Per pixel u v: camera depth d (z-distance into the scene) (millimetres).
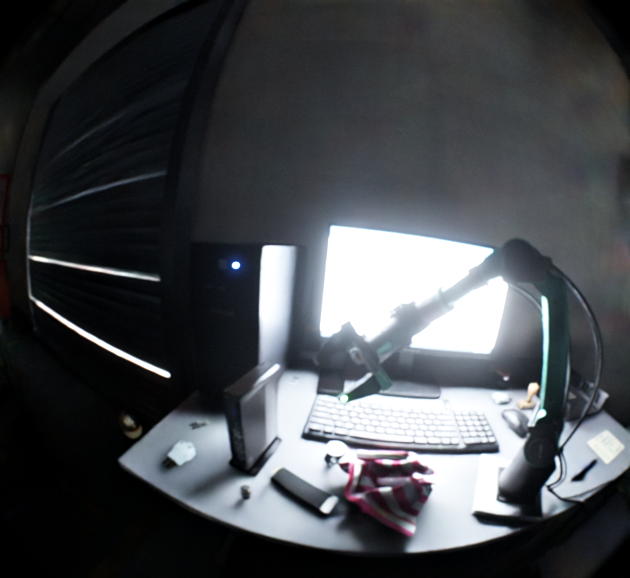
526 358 679
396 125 713
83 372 1187
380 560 301
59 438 625
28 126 1258
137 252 902
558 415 198
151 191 846
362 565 291
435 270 591
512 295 739
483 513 211
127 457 265
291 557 308
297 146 783
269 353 515
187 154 771
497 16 442
